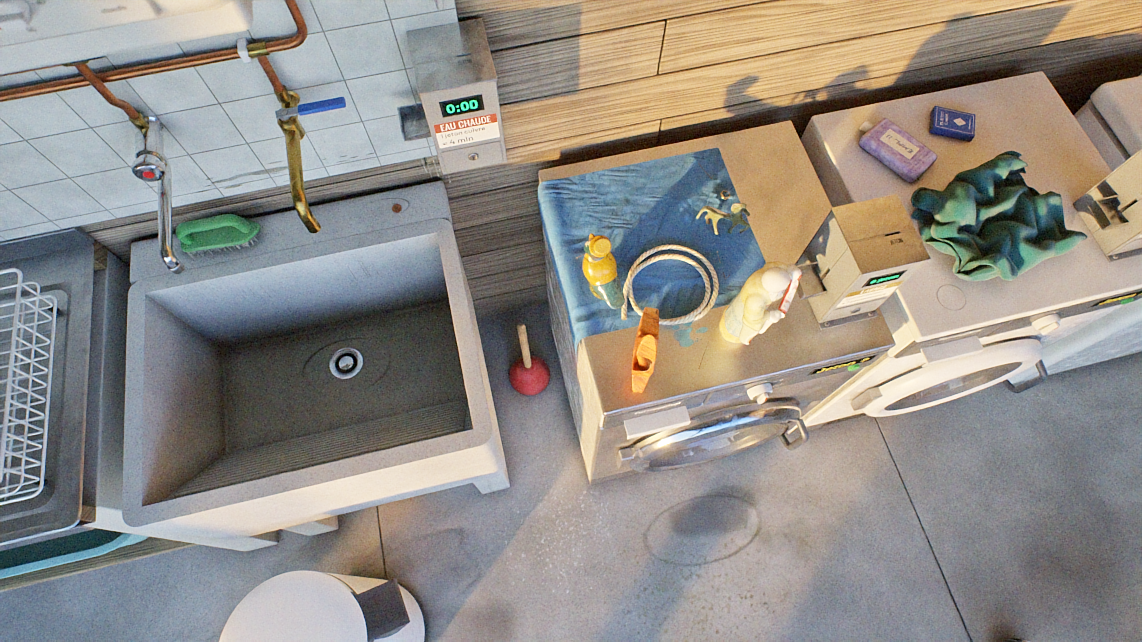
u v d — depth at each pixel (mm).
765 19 1272
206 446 1455
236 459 1426
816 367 1303
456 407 1490
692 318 1302
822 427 2103
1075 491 2021
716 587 1914
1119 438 2086
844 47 1399
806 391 1509
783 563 1940
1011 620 1876
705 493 2021
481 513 1998
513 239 1791
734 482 2034
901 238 1133
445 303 1690
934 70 1550
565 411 2125
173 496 1255
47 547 1777
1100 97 1591
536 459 2063
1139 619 1876
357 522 1988
